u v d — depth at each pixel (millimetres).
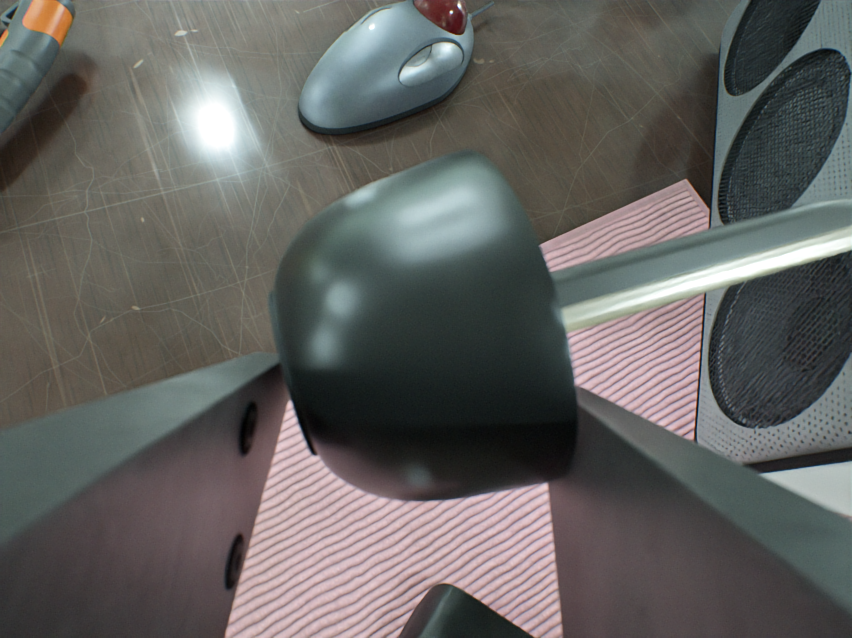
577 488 91
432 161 99
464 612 188
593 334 254
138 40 276
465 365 78
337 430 84
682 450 72
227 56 281
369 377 79
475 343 78
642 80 320
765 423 200
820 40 226
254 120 270
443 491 91
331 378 81
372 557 207
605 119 305
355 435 83
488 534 216
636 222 280
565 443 86
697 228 285
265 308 237
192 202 250
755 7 309
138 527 51
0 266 226
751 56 299
